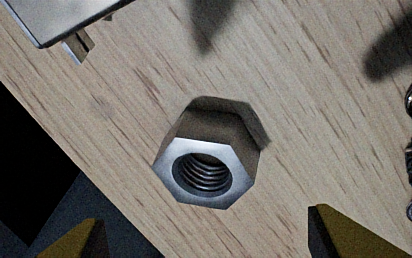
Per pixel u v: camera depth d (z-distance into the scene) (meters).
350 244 0.098
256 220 0.197
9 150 1.696
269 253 0.208
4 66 0.176
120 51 0.161
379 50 0.140
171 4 0.146
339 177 0.173
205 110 0.167
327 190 0.178
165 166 0.166
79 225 0.117
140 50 0.159
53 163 1.682
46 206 1.850
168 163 0.164
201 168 0.180
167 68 0.161
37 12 0.121
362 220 0.184
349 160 0.168
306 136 0.165
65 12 0.120
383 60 0.142
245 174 0.160
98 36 0.159
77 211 1.461
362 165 0.168
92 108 0.179
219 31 0.148
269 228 0.198
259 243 0.205
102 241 0.117
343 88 0.151
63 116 0.185
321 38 0.142
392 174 0.167
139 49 0.159
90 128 0.185
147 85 0.167
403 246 0.188
